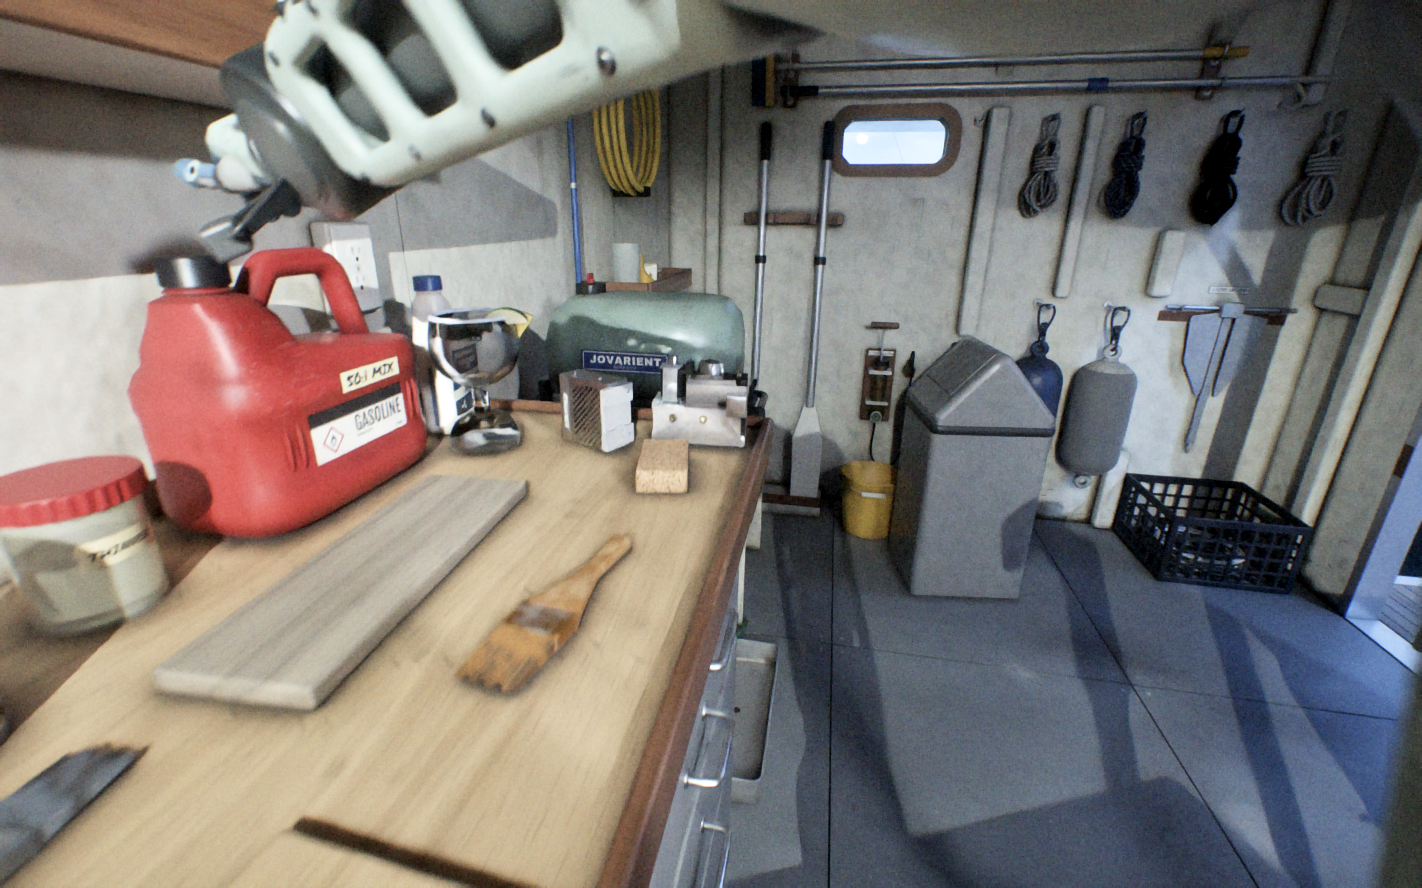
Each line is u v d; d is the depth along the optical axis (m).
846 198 2.443
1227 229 2.230
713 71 2.351
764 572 2.283
